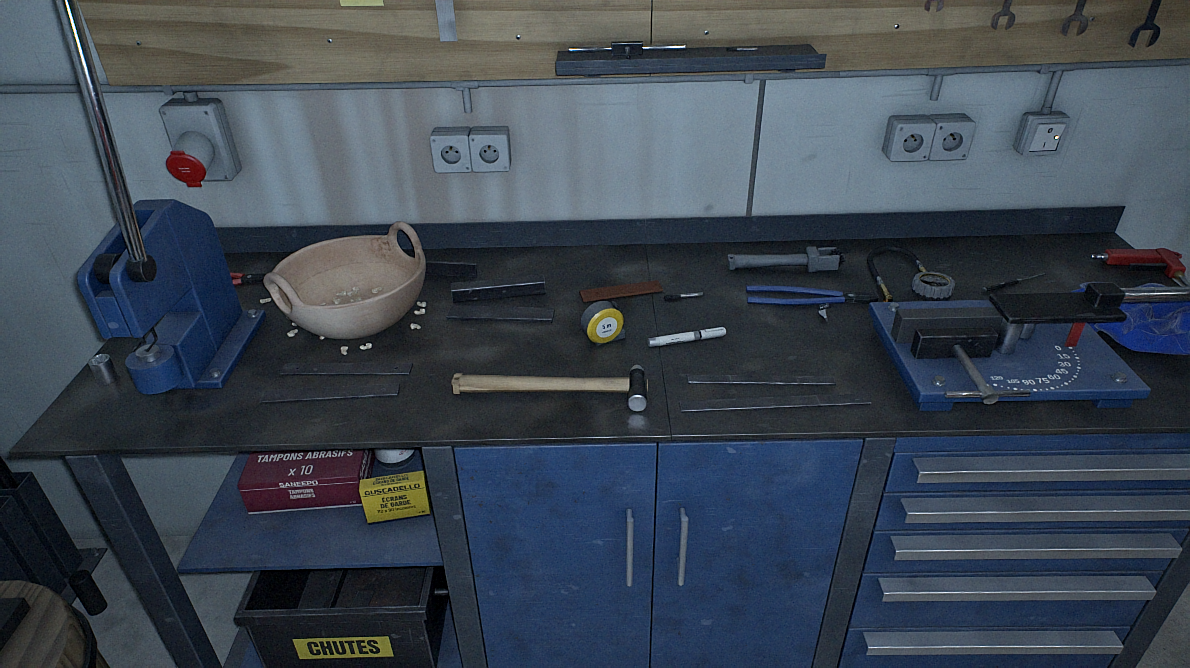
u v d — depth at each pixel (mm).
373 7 1394
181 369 1254
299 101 1531
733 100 1535
